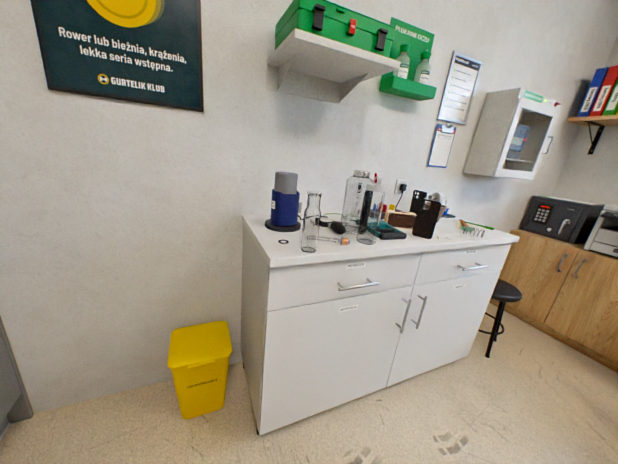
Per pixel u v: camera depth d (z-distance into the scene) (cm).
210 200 104.9
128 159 89.1
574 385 147.0
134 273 102.4
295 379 94.6
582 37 165.6
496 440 112.7
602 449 113.5
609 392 144.6
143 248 100.7
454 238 109.2
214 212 107.2
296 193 96.7
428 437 111.1
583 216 175.9
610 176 185.6
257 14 90.4
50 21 70.5
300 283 80.5
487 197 181.4
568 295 176.6
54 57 73.0
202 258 111.7
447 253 107.1
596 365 164.7
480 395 134.2
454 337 134.5
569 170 205.8
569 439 116.4
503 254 126.4
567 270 176.6
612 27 174.9
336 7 74.9
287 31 80.3
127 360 113.3
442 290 114.9
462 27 126.4
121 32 76.9
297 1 72.0
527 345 177.0
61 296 94.7
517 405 130.7
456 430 115.2
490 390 137.9
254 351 99.5
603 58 182.5
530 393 138.6
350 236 97.5
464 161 159.2
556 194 213.8
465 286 121.8
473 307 132.0
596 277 163.8
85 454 93.3
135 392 117.4
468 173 158.8
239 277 122.2
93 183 87.4
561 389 143.3
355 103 116.7
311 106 109.0
